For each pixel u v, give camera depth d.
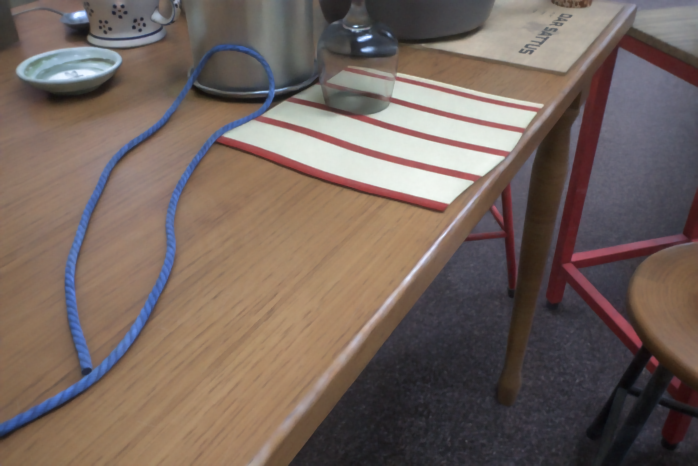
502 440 1.231
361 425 1.259
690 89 2.674
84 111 0.605
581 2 0.877
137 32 0.750
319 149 0.537
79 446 0.298
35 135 0.563
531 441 1.229
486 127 0.574
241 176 0.505
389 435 1.239
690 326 0.788
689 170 2.104
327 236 0.438
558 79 0.675
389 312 0.383
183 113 0.601
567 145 0.992
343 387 0.353
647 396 0.818
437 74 0.685
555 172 1.006
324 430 1.248
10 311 0.374
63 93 0.632
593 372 1.374
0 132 0.568
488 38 0.773
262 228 0.446
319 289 0.392
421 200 0.472
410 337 1.460
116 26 0.739
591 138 1.298
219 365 0.340
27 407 0.316
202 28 0.599
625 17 0.864
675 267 0.884
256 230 0.444
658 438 1.234
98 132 0.568
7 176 0.504
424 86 0.651
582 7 0.882
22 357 0.344
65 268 0.401
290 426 0.311
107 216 0.457
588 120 1.281
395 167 0.512
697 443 1.225
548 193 1.026
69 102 0.622
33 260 0.414
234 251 0.423
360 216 0.458
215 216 0.458
